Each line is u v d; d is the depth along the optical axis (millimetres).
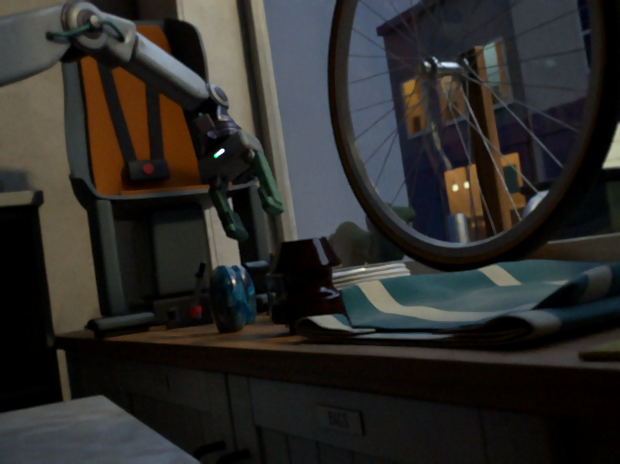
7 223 1781
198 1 1925
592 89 954
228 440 845
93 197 1362
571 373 391
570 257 1138
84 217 2068
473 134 1239
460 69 1210
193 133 1692
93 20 898
